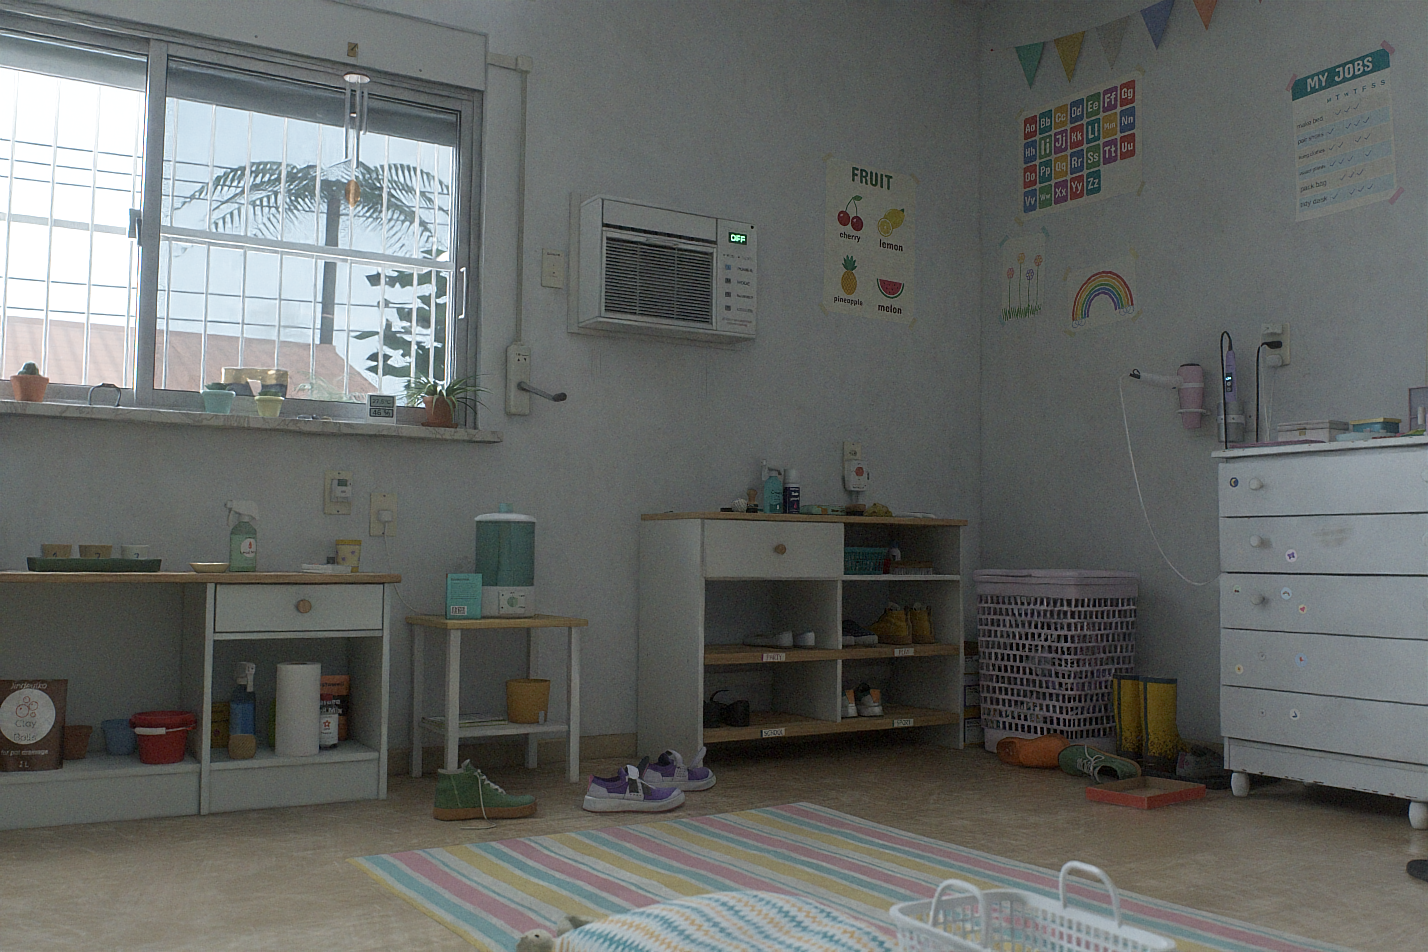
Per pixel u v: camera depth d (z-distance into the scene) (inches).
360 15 142.47
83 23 128.17
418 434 139.85
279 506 135.01
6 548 121.39
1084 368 171.29
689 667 145.34
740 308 159.77
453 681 129.71
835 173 175.63
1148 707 144.24
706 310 157.37
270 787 120.66
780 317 169.84
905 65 183.20
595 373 155.19
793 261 171.34
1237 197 151.88
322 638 134.99
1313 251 143.12
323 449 137.69
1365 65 138.40
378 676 127.10
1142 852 106.29
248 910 86.07
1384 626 117.76
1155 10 162.49
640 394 158.31
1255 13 150.54
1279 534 127.47
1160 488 159.93
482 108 150.45
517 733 133.71
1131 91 166.04
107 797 113.24
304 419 133.48
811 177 173.52
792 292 171.03
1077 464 171.69
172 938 79.45
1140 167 164.39
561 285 152.92
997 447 184.69
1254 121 150.22
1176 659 156.82
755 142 168.94
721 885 93.88
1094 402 169.59
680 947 66.98
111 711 123.97
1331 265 141.18
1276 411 146.41
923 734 169.28
